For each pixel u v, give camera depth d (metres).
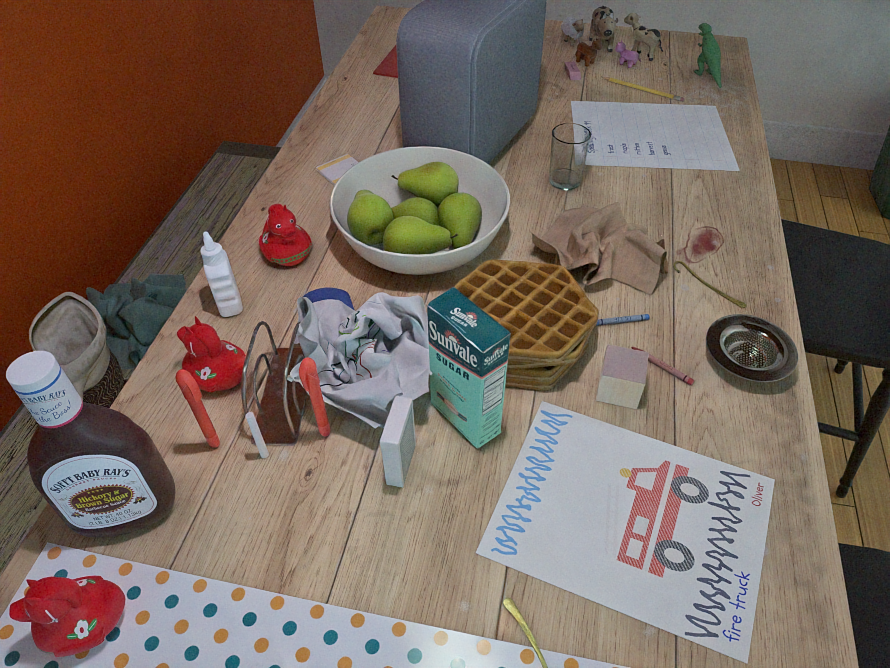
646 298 0.968
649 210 1.102
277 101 2.299
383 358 0.808
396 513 0.749
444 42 0.962
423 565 0.710
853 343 1.321
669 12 2.242
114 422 0.651
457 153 1.065
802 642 0.655
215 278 0.886
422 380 0.798
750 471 0.780
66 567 0.707
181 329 0.837
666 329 0.929
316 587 0.695
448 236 0.948
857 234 2.235
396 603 0.683
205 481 0.777
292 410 0.837
